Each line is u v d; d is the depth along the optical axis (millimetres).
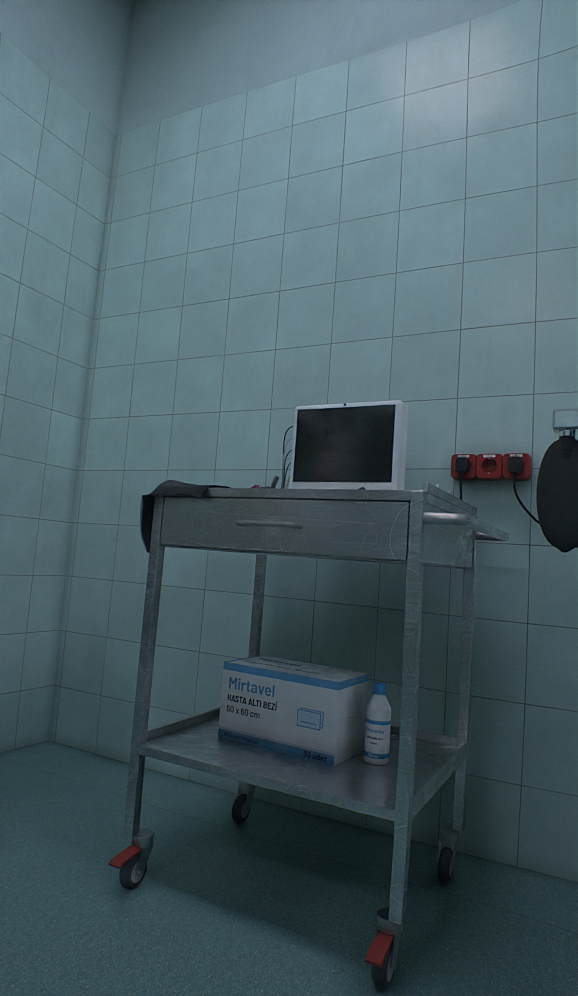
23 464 2194
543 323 1687
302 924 1237
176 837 1591
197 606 2079
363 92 2043
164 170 2408
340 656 1828
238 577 2021
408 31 2004
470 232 1814
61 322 2335
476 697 1643
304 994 1035
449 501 1323
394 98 1986
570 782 1516
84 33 2409
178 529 1388
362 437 1579
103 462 2355
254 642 1798
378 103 2011
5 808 1674
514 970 1142
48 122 2254
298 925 1232
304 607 1901
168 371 2268
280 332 2069
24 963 1069
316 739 1338
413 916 1292
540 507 1187
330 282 2006
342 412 1614
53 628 2320
